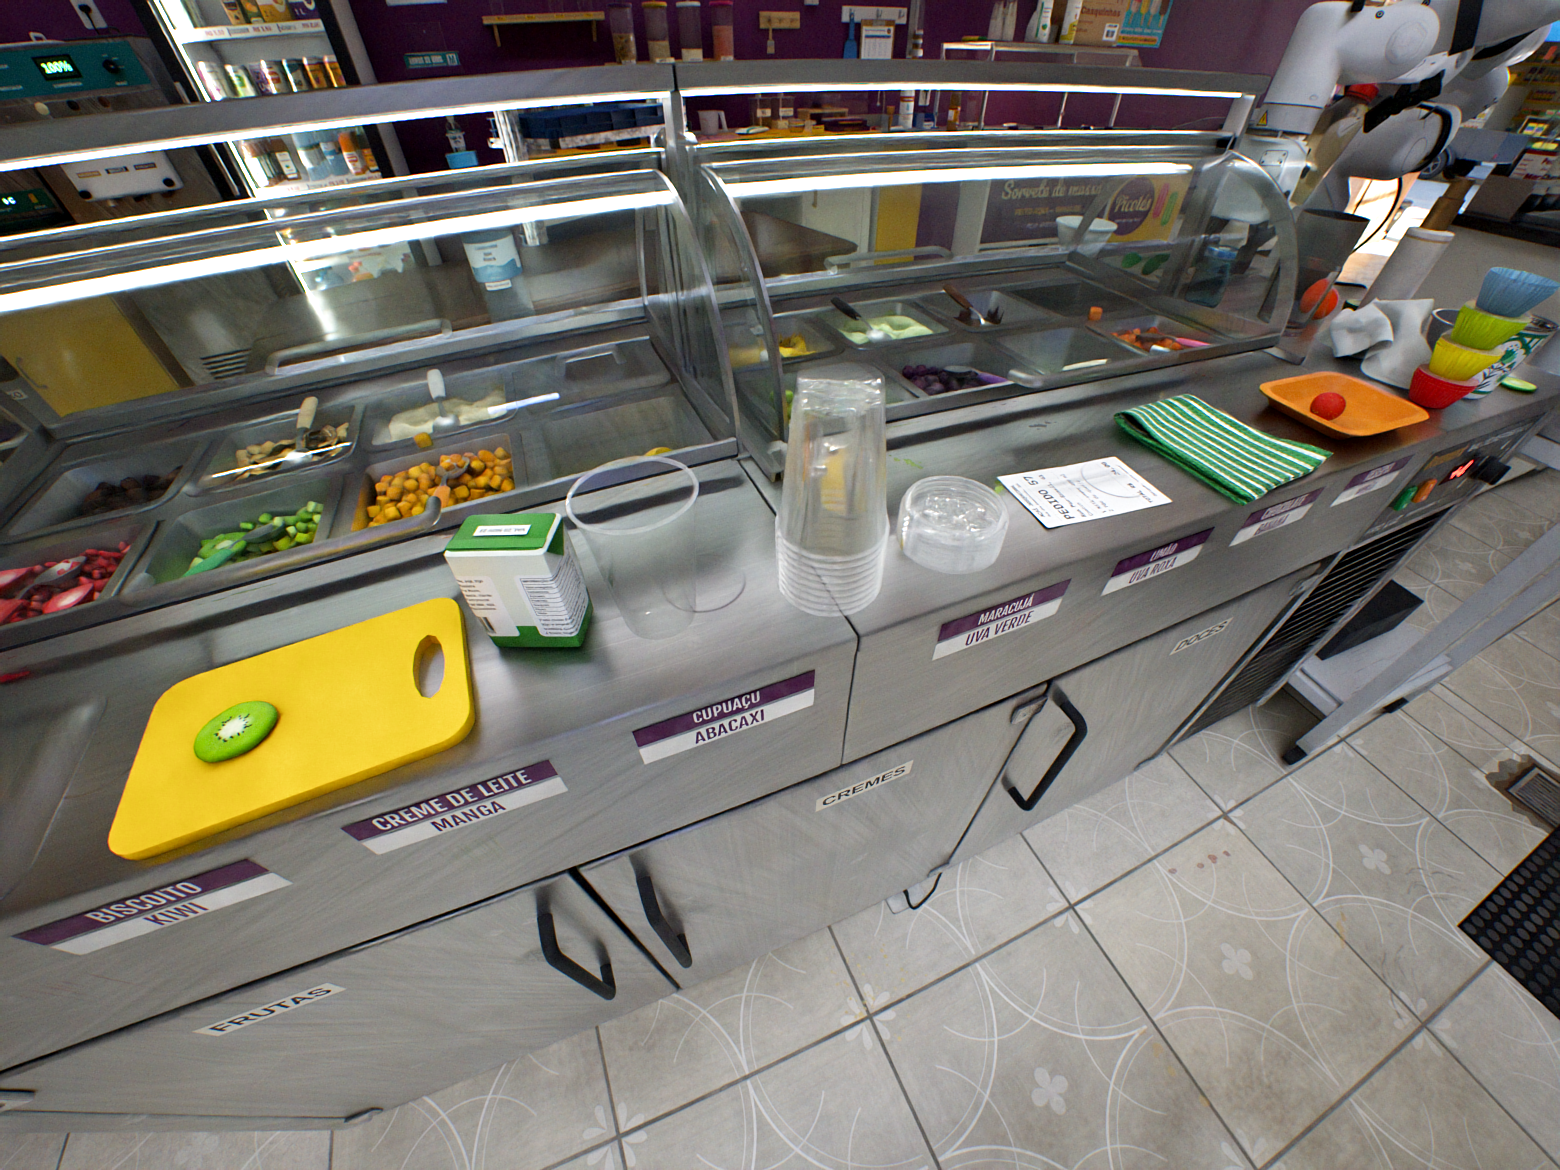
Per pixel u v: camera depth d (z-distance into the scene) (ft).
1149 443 1.831
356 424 2.046
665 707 1.166
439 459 1.914
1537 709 4.450
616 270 4.040
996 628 1.515
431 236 9.332
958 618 1.403
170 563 1.573
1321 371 2.307
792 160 1.772
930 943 3.421
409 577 1.430
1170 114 13.295
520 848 1.339
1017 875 3.693
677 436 2.205
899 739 1.754
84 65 5.679
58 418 7.853
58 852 0.918
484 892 1.420
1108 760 3.151
